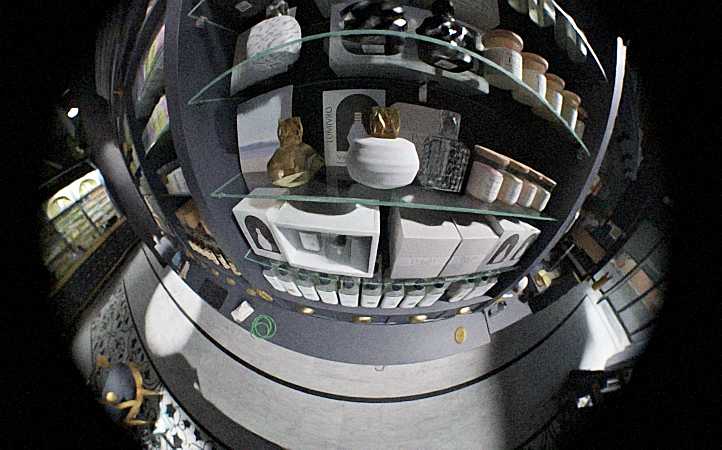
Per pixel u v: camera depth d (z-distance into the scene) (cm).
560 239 54.6
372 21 8.7
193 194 24.1
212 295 59.1
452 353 41.1
